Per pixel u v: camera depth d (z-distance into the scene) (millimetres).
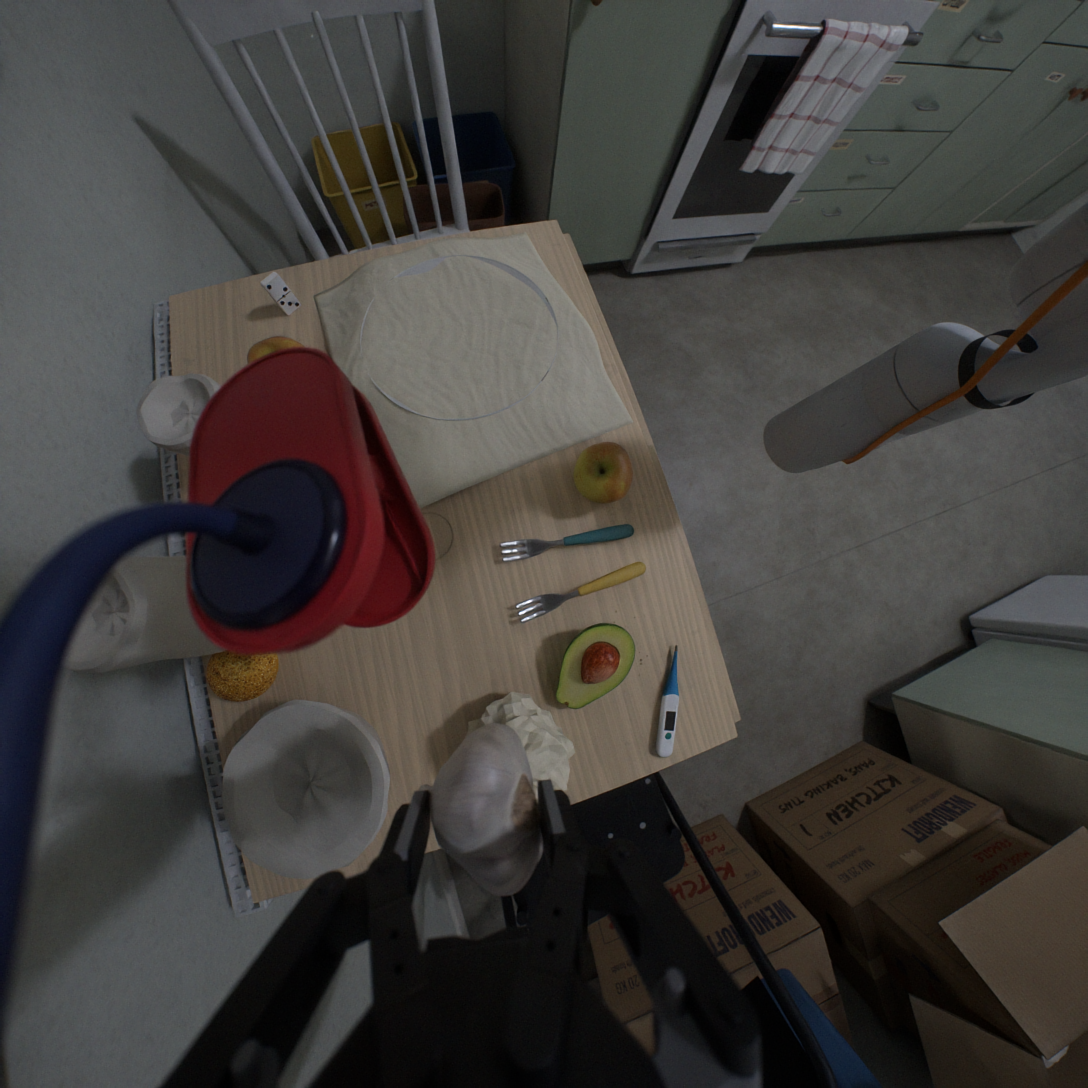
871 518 1256
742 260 1424
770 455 429
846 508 1252
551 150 825
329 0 414
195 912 309
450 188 695
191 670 364
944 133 964
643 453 417
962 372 222
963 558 1267
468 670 358
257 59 786
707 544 1175
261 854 250
